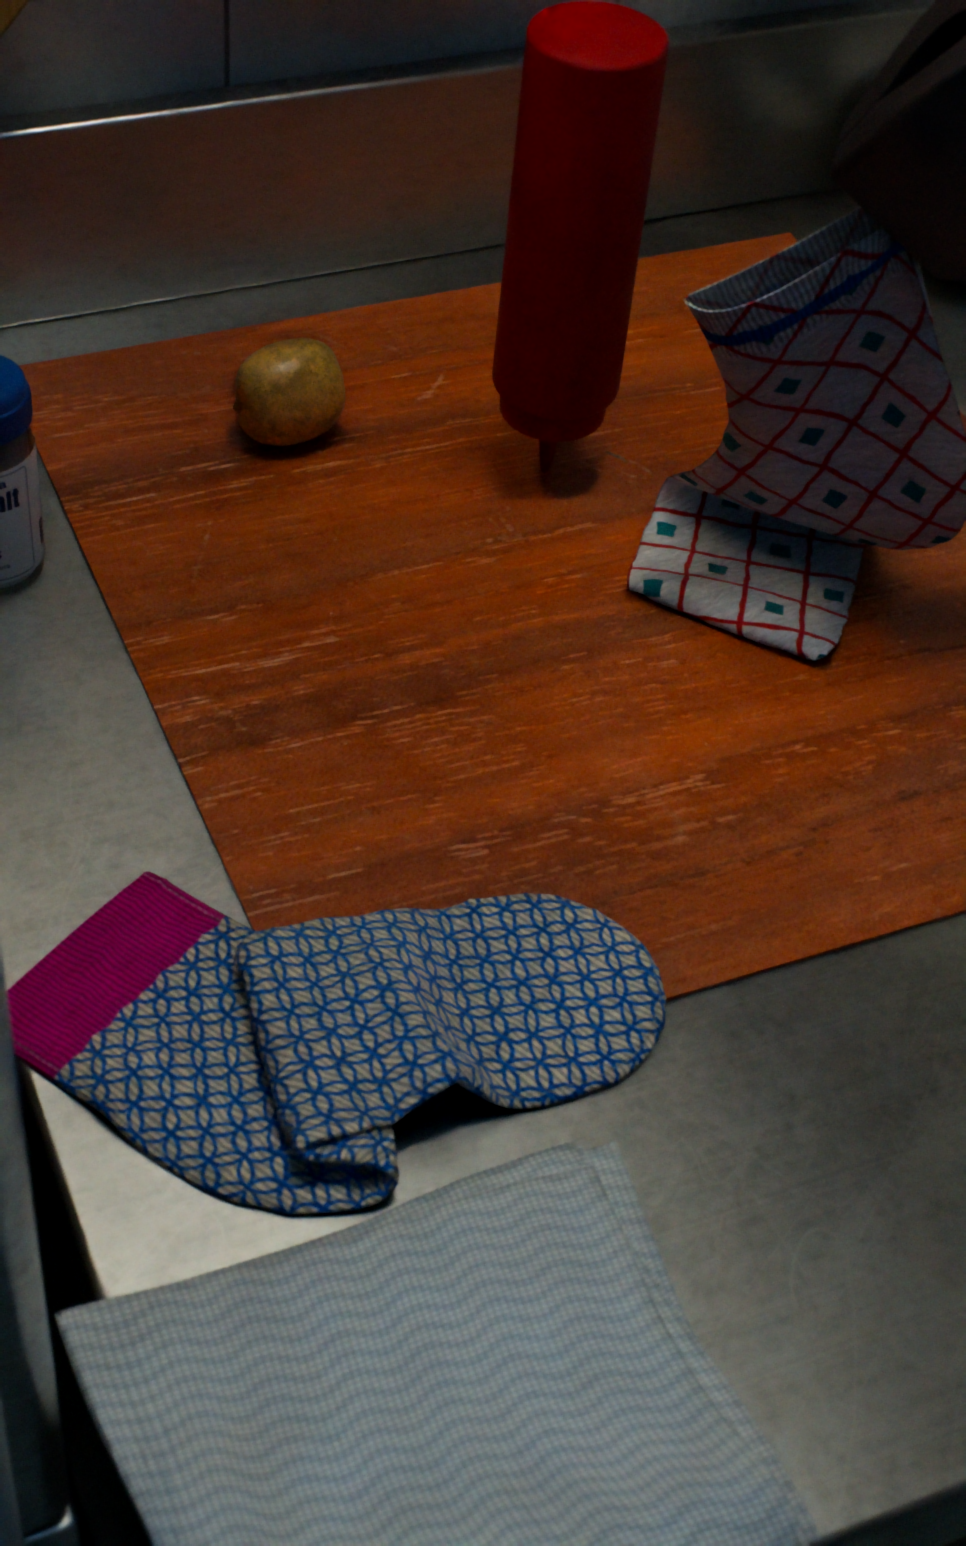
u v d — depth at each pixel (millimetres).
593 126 808
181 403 976
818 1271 673
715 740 840
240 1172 681
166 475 938
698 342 1039
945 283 1097
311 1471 609
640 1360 638
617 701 852
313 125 1004
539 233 846
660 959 757
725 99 1087
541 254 852
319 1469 609
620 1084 720
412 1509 602
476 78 1022
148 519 915
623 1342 643
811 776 829
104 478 933
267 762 815
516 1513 599
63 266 1003
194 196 1005
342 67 1015
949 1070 733
